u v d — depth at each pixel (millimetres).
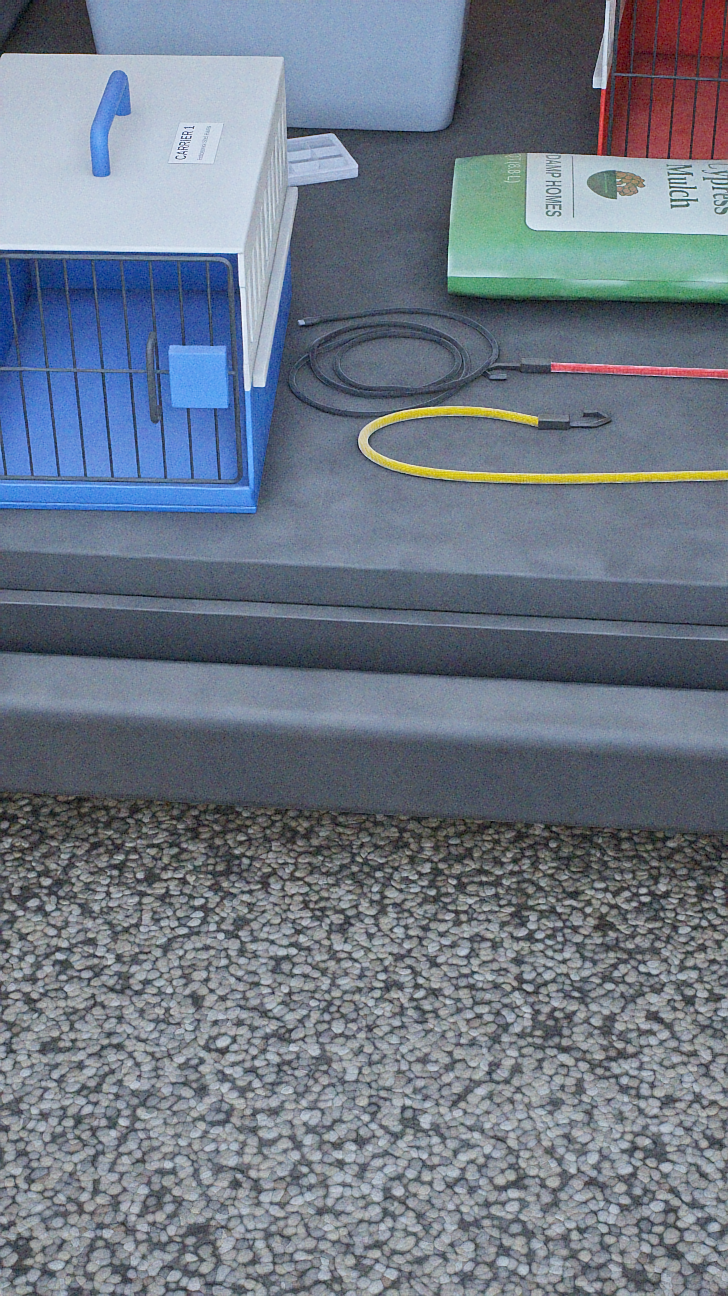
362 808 2147
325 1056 2419
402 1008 2476
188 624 2161
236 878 2653
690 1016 2462
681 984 2502
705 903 2609
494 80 3097
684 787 2088
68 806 2765
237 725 2104
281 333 2446
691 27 3114
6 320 2442
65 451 2286
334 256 2660
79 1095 2378
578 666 2141
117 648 2187
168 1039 2442
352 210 2763
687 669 2130
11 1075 2402
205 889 2638
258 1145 2319
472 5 3333
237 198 2115
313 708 2107
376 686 2134
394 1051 2424
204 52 2905
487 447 2299
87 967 2534
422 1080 2389
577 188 2545
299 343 2485
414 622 2133
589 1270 2186
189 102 2304
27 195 2125
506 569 2116
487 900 2617
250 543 2157
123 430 2319
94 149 2141
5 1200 2264
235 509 2198
